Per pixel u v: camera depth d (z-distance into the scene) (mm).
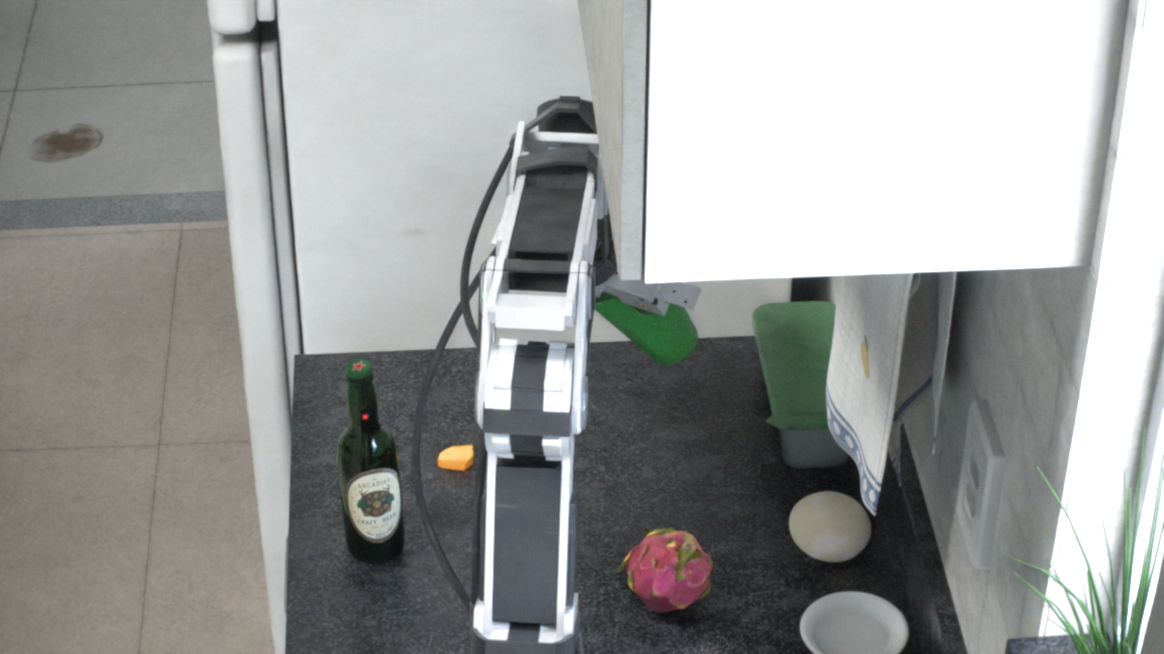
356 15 2432
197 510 3676
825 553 2245
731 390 2469
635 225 1565
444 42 2459
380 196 2566
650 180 1543
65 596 3515
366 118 2507
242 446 3802
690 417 2433
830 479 2355
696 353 2520
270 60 2469
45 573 3555
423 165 2547
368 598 2215
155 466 3760
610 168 1626
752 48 1489
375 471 2176
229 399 3899
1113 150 1542
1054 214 1582
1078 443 1679
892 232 1581
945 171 1555
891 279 1936
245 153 2520
